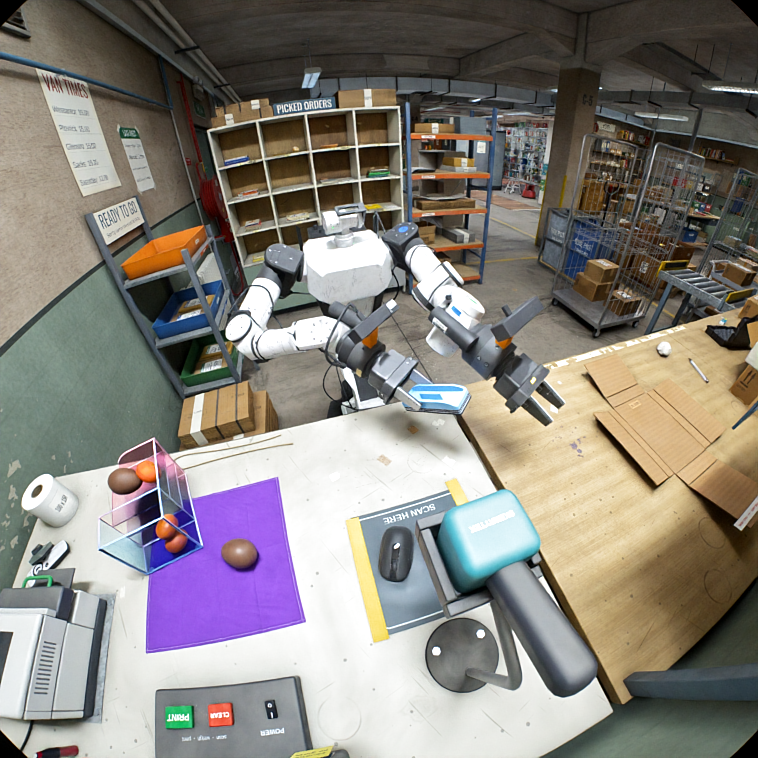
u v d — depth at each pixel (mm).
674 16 1316
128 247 1348
